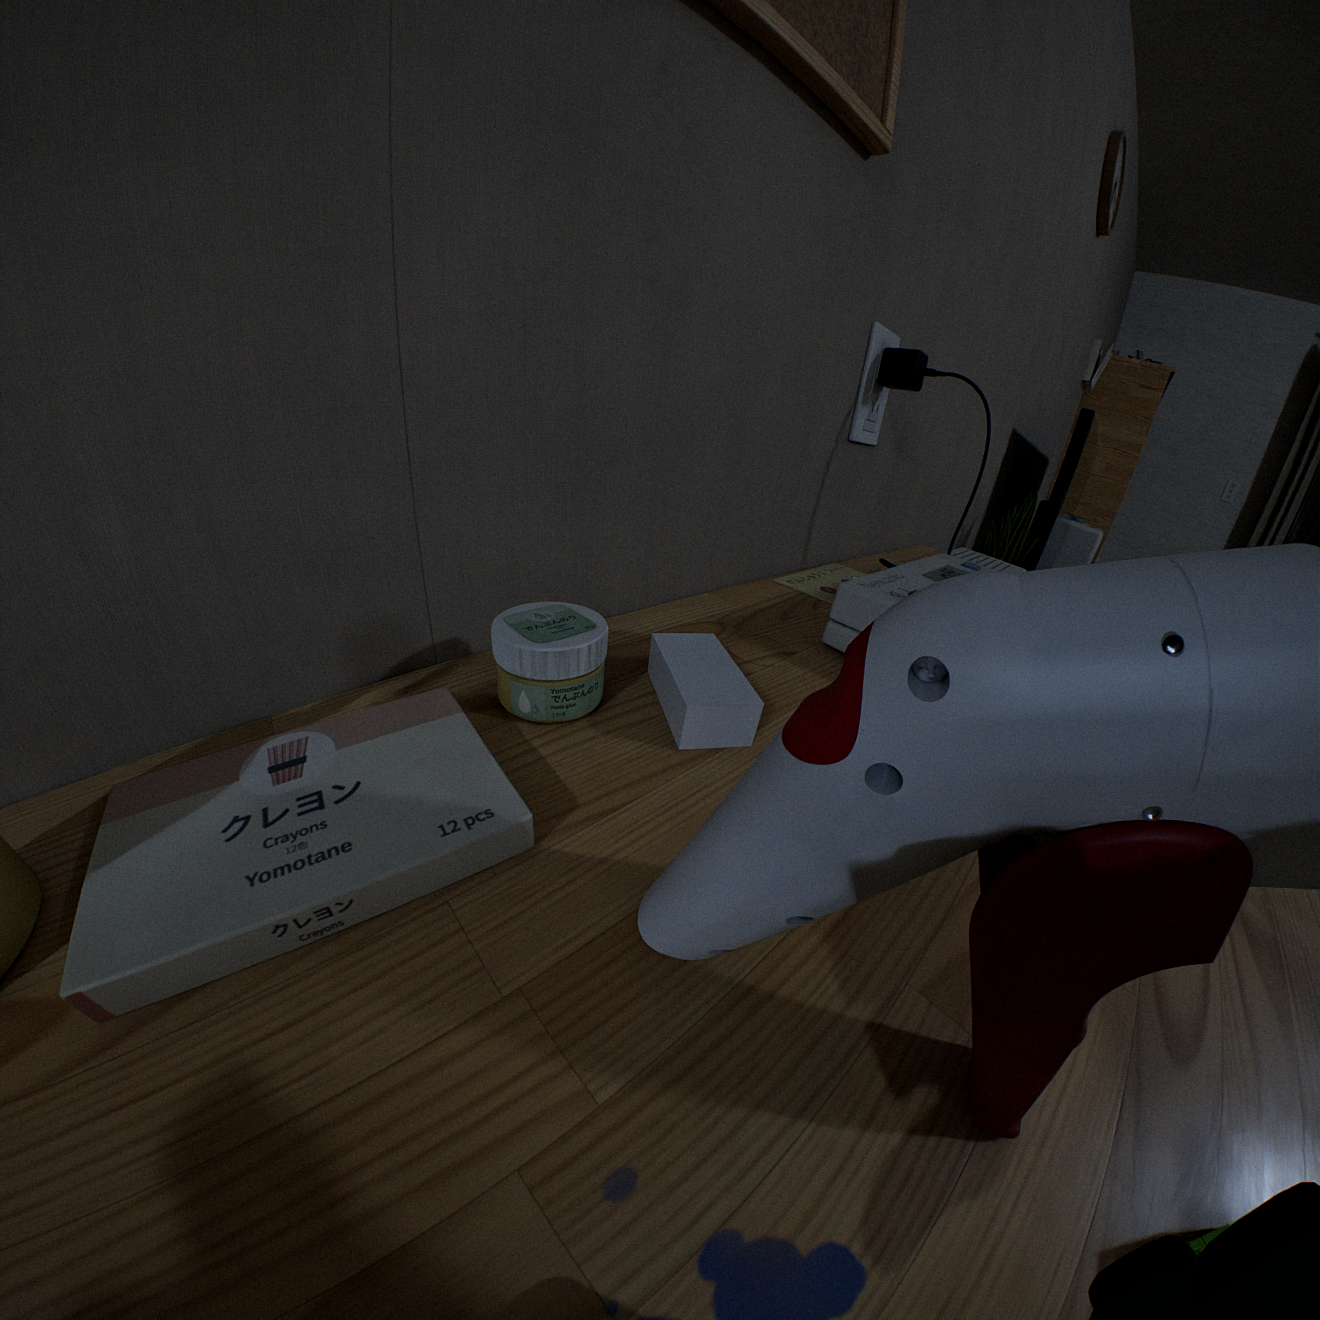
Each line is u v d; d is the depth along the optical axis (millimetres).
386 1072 97
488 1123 91
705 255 236
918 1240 68
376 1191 76
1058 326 797
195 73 78
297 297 142
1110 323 1400
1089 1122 80
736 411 318
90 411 117
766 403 333
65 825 142
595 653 213
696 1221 76
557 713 218
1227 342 1308
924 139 277
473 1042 106
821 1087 99
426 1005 113
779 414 348
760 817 87
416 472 210
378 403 183
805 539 467
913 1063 102
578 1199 79
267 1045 97
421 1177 80
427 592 245
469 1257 68
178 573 164
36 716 144
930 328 432
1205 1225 51
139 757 182
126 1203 60
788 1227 74
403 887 134
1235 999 97
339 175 125
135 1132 72
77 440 118
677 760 206
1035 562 909
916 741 59
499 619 221
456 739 182
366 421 184
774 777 84
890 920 140
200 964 102
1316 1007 84
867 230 299
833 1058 105
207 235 112
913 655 59
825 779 73
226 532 170
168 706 183
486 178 154
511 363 209
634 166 184
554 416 239
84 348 106
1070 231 613
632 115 167
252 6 73
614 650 292
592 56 140
